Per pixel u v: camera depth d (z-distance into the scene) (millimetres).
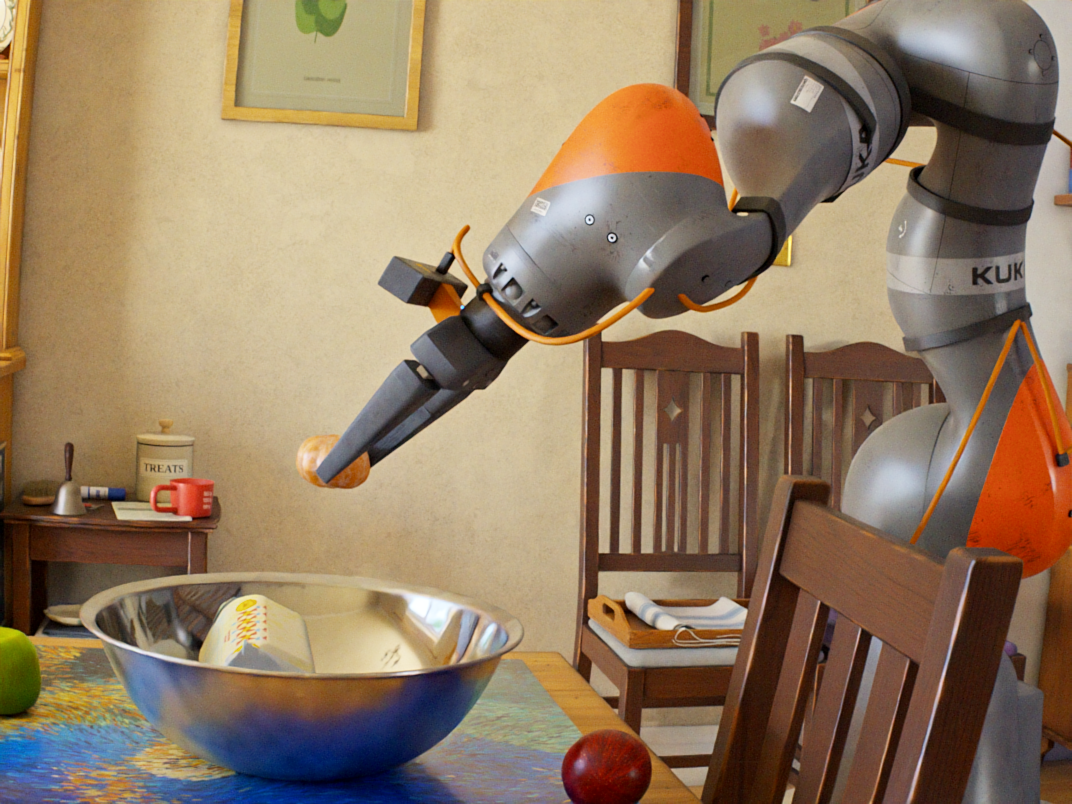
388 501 3234
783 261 3392
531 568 3315
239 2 3066
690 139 1057
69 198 3036
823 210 3416
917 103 1258
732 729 1236
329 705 997
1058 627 3538
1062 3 3534
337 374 3191
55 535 2723
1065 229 3570
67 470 2732
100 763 1073
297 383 3173
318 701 993
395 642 1288
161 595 1237
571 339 1045
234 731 1008
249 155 3118
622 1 3278
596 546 3176
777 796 1141
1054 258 3567
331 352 3185
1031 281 3555
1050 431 1279
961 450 1227
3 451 2867
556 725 1286
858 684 1041
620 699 2806
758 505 3284
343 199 3170
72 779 1028
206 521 2775
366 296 3195
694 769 3417
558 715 1319
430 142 3203
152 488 2958
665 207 1040
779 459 3430
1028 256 3549
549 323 1093
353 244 3181
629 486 3353
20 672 1156
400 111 3174
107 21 3028
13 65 2792
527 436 3293
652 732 3393
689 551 3396
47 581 3017
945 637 863
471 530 3279
